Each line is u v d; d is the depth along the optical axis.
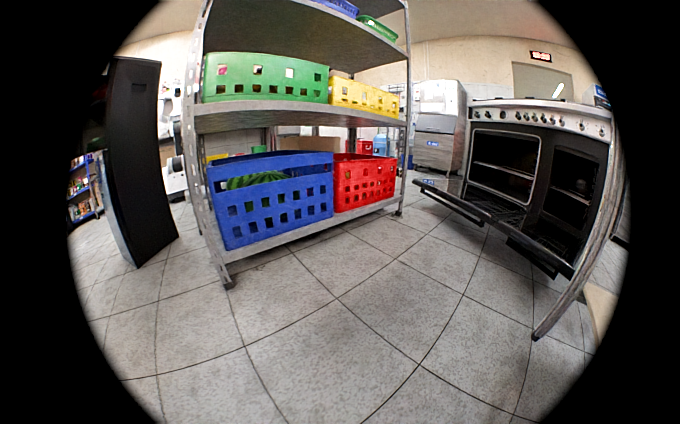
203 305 0.390
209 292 0.444
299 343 0.349
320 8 0.339
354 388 0.251
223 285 0.458
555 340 0.189
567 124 0.380
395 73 3.133
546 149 0.567
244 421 0.140
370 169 0.807
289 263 0.638
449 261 0.649
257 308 0.430
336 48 0.656
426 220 1.021
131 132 0.324
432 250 0.729
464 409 0.159
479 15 1.017
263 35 0.449
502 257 0.635
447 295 0.485
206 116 0.322
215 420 0.114
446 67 2.300
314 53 0.700
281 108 0.433
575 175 0.523
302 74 0.468
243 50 0.526
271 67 0.393
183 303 0.369
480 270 0.576
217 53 0.266
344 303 0.479
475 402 0.164
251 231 0.571
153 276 0.417
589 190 0.411
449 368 0.265
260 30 0.407
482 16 1.006
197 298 0.406
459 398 0.188
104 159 0.205
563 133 0.418
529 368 0.171
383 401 0.220
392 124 0.815
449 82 1.962
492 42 1.413
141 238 0.453
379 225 0.953
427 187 1.082
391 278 0.578
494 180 1.389
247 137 2.694
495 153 1.275
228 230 0.453
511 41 1.133
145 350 0.161
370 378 0.272
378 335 0.379
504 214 0.648
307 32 0.489
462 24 1.417
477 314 0.393
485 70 1.797
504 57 1.411
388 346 0.347
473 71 1.969
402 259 0.677
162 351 0.195
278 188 0.531
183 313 0.336
